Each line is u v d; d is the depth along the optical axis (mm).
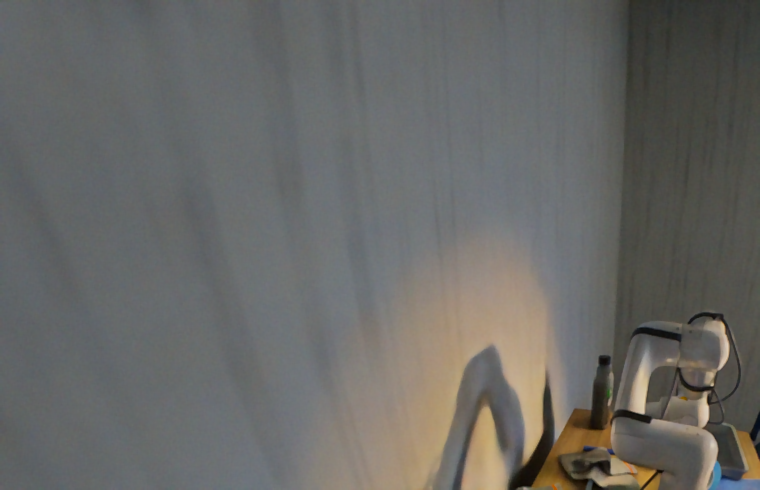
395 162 341
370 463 434
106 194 121
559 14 633
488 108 483
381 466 456
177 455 204
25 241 96
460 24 347
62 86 85
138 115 120
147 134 128
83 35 83
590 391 2097
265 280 244
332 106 239
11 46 64
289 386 296
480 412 728
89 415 144
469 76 408
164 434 193
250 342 247
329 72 221
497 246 650
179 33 118
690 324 645
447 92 378
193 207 170
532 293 894
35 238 99
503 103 522
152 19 103
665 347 603
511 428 920
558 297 1135
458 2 326
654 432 560
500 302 720
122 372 158
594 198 1419
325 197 273
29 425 115
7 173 81
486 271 631
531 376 1006
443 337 543
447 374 578
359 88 256
